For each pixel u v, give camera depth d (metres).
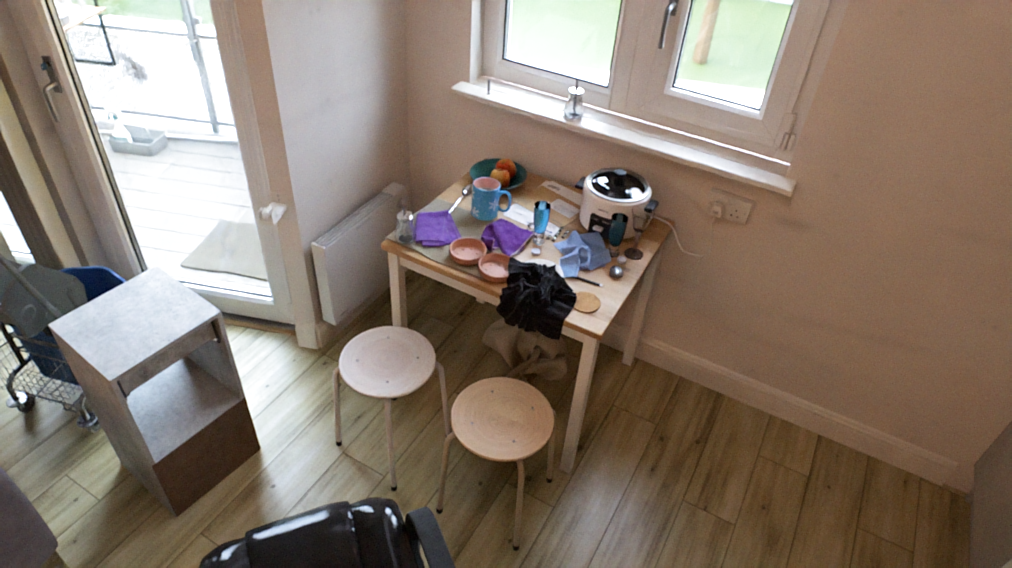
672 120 2.345
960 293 2.067
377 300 3.110
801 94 2.078
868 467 2.517
